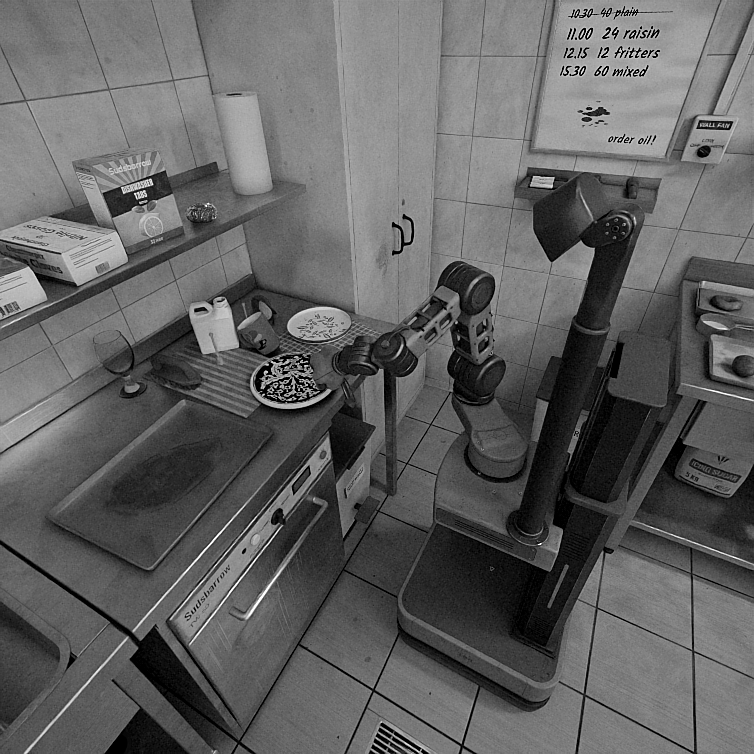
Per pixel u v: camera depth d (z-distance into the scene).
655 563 1.785
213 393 1.257
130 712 0.844
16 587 0.847
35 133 1.011
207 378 1.310
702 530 1.627
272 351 1.415
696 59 1.378
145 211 0.956
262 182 1.257
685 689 1.463
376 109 1.366
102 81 1.101
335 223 1.426
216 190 1.301
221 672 1.094
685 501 1.722
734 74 1.355
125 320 1.322
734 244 1.599
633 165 1.603
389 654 1.556
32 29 0.961
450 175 1.917
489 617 1.399
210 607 0.976
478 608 1.420
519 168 1.778
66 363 1.205
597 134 1.591
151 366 1.369
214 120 1.405
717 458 1.633
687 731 1.382
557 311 2.036
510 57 1.593
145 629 0.804
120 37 1.111
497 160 1.798
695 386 1.237
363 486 1.897
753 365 1.224
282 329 1.513
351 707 1.441
